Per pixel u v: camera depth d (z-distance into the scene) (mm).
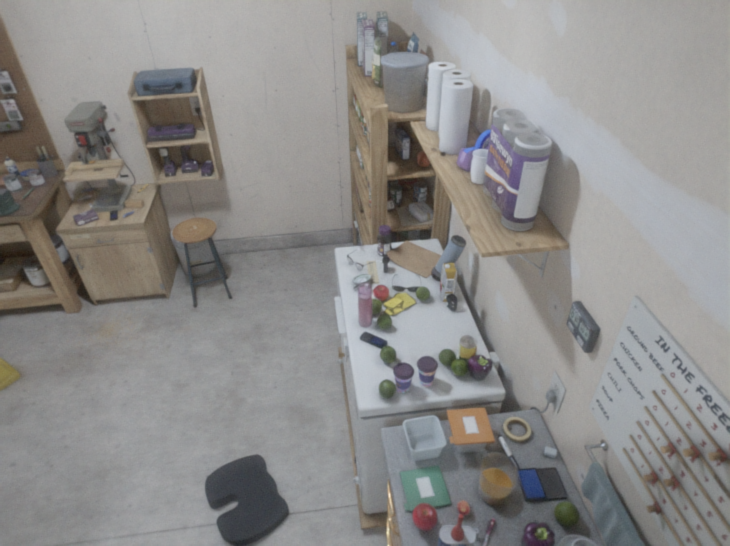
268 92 3643
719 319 1040
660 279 1207
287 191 4144
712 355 1068
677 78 1091
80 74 3417
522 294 2036
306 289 4004
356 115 3538
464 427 1809
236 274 4180
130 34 3308
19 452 2912
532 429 1900
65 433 3005
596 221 1455
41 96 3470
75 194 3932
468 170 2022
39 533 2544
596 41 1371
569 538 1568
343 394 3180
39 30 3230
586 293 1548
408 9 3424
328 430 2976
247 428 3001
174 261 4204
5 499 2690
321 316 3752
